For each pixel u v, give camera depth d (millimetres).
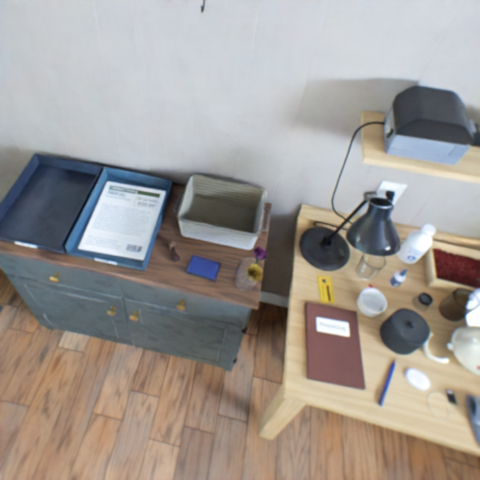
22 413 1740
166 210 1427
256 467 1658
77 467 1637
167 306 1401
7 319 1972
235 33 1017
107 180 1495
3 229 1349
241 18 985
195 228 1299
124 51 1128
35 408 1751
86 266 1281
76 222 1342
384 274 1357
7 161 1642
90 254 1303
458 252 1394
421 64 982
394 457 1708
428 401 1129
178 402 1780
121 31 1083
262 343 1947
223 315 1357
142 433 1708
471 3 869
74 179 1491
